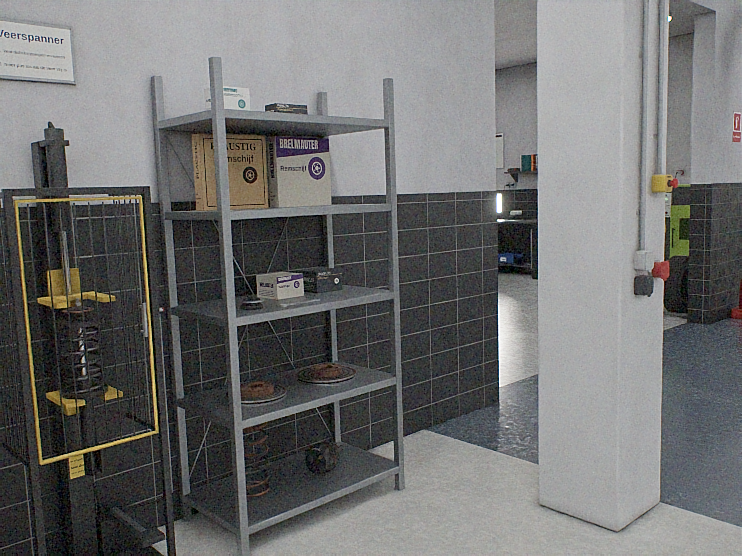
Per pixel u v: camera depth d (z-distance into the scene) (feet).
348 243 11.858
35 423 7.431
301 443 11.457
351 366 11.290
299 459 11.119
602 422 9.198
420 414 13.399
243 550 8.844
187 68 9.665
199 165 9.192
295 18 10.837
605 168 8.784
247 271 10.523
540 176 9.495
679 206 27.751
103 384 7.914
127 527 9.096
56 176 7.983
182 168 9.716
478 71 13.923
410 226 12.860
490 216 14.460
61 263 8.178
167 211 9.457
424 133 12.984
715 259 22.636
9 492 8.434
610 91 8.627
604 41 8.615
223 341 10.321
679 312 23.957
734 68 22.701
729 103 22.617
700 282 22.642
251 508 9.422
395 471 10.668
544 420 9.874
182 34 9.581
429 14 12.860
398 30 12.352
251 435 10.774
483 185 14.276
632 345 9.131
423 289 13.217
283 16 10.684
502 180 38.724
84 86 8.737
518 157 37.786
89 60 8.757
